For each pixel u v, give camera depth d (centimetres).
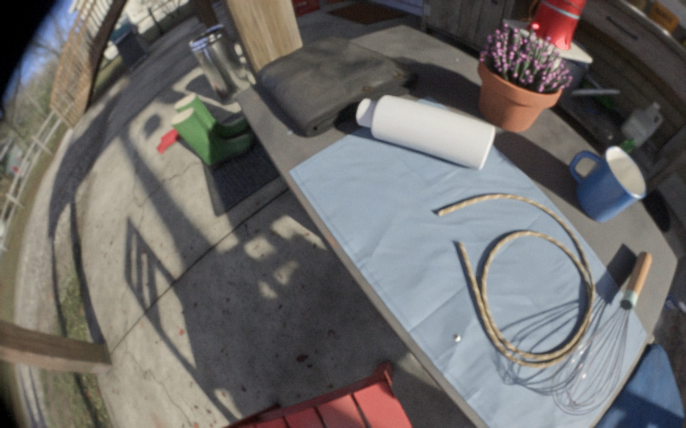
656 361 31.0
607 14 42.9
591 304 26.6
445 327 27.4
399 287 29.1
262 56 45.2
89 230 100.3
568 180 34.5
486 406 24.1
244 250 92.8
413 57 46.0
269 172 104.4
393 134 32.2
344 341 81.5
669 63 35.0
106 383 65.7
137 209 102.9
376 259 30.2
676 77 36.0
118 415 60.3
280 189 102.1
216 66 98.8
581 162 36.0
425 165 34.8
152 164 115.0
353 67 37.9
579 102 97.8
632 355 24.5
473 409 24.1
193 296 86.0
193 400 70.7
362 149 35.9
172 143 118.4
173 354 76.8
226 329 81.9
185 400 70.2
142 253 92.5
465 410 24.2
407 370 78.1
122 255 92.7
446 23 110.9
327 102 34.9
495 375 25.4
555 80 26.3
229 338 80.8
